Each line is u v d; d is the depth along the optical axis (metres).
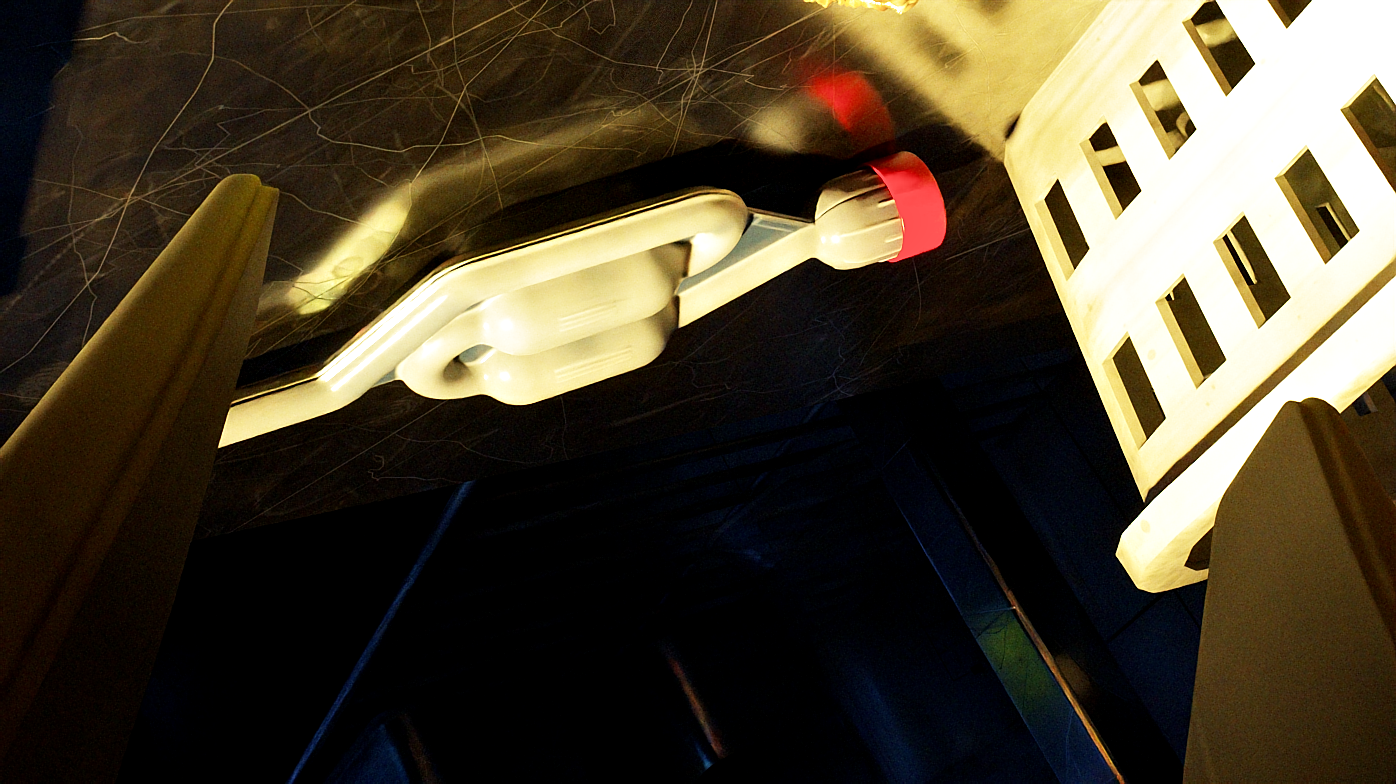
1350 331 0.283
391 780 1.050
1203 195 0.324
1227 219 0.318
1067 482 1.232
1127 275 0.338
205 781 1.469
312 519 1.709
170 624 1.562
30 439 0.072
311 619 1.627
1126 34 0.347
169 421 0.076
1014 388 1.273
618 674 1.210
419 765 1.042
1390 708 0.086
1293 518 0.100
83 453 0.072
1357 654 0.090
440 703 1.072
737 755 1.157
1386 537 0.094
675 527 1.648
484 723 1.078
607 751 1.318
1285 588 0.098
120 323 0.079
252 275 0.090
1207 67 0.327
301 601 1.637
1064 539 1.236
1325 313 0.297
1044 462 1.250
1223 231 0.319
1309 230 0.303
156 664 1.528
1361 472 0.098
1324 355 0.287
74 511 0.069
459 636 1.682
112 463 0.072
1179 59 0.333
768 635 1.222
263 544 1.665
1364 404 1.033
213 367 0.083
